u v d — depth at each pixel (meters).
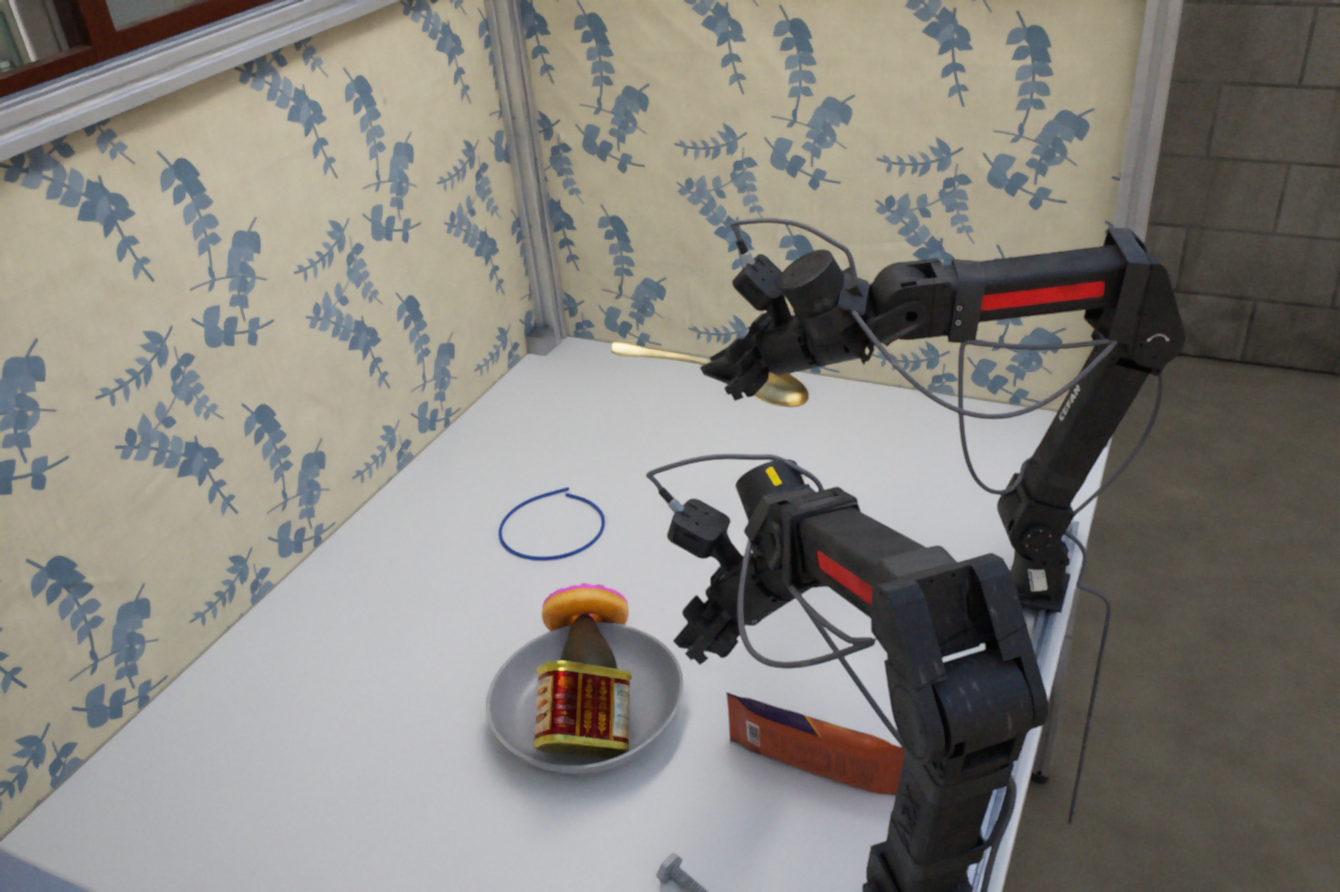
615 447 1.741
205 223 1.306
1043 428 1.694
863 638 0.788
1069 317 1.640
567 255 1.961
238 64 1.259
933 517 1.536
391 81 1.557
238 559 1.449
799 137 1.665
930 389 1.802
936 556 0.767
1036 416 1.723
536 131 1.842
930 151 1.594
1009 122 1.527
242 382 1.402
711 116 1.706
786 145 1.681
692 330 1.936
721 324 1.904
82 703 1.264
